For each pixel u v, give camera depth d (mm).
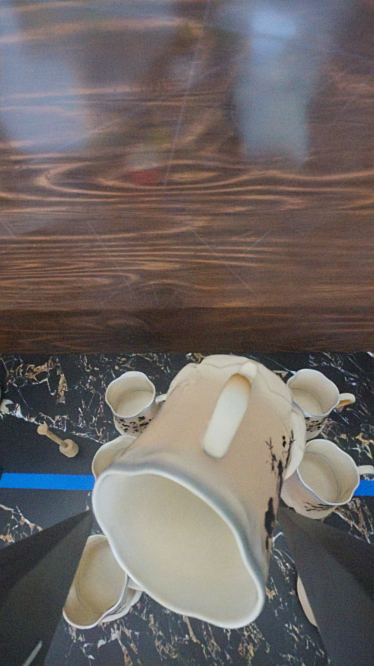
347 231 323
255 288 398
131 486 130
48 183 285
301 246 341
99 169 274
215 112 236
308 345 510
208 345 515
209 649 300
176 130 247
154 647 302
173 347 522
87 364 531
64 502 391
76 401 485
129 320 461
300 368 508
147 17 193
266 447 115
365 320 451
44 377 517
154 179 281
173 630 310
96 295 415
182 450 97
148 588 113
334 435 434
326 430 439
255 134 248
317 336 487
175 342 509
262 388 138
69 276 386
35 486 405
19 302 430
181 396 135
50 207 306
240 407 83
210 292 406
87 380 509
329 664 290
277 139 251
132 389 451
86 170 275
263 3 187
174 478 86
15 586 62
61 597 84
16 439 448
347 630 66
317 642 300
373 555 73
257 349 523
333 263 361
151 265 368
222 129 246
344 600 67
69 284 398
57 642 307
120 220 317
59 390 499
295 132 246
